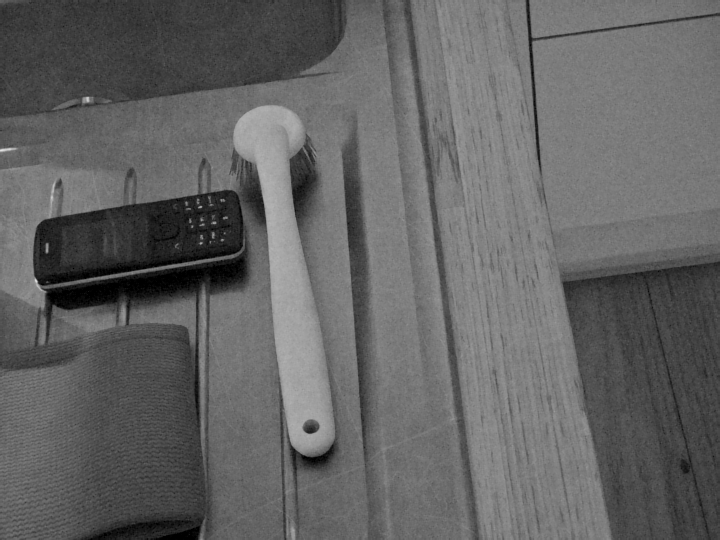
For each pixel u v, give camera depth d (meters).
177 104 1.081
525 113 1.036
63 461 0.873
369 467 0.863
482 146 1.020
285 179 0.968
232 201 0.994
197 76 1.383
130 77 1.393
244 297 0.962
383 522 0.834
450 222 0.978
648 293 2.160
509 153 1.013
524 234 0.963
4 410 0.906
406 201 0.990
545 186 1.989
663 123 1.933
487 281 0.941
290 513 0.848
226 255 0.968
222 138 1.061
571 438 0.857
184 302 0.965
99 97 1.378
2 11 1.482
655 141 1.951
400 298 0.937
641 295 2.155
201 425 0.895
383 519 0.835
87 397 0.897
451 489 0.839
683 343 2.091
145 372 0.899
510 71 1.066
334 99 1.065
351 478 0.862
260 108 1.016
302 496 0.858
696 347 2.083
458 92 1.058
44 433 0.890
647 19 1.832
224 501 0.862
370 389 0.896
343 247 0.980
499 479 0.845
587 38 1.845
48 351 0.932
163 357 0.911
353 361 0.917
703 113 1.926
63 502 0.856
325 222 0.997
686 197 2.013
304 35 1.403
